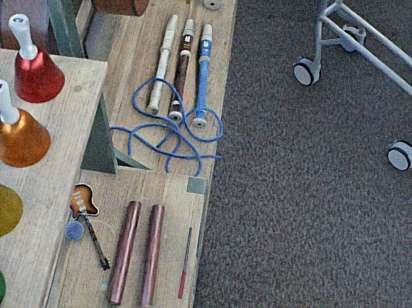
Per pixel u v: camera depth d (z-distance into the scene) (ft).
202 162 4.254
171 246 3.285
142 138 4.304
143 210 3.391
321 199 6.555
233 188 6.569
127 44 4.218
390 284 6.063
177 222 3.364
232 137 6.922
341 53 7.716
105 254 3.236
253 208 6.452
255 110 7.144
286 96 7.283
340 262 6.170
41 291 2.033
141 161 4.229
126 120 4.407
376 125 7.133
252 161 6.765
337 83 7.442
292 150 6.874
